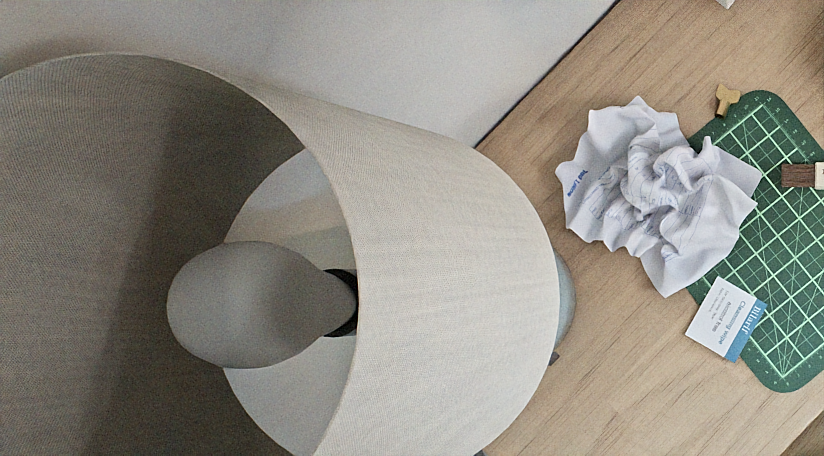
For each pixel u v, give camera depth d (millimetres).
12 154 293
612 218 616
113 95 301
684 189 605
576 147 643
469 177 379
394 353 280
